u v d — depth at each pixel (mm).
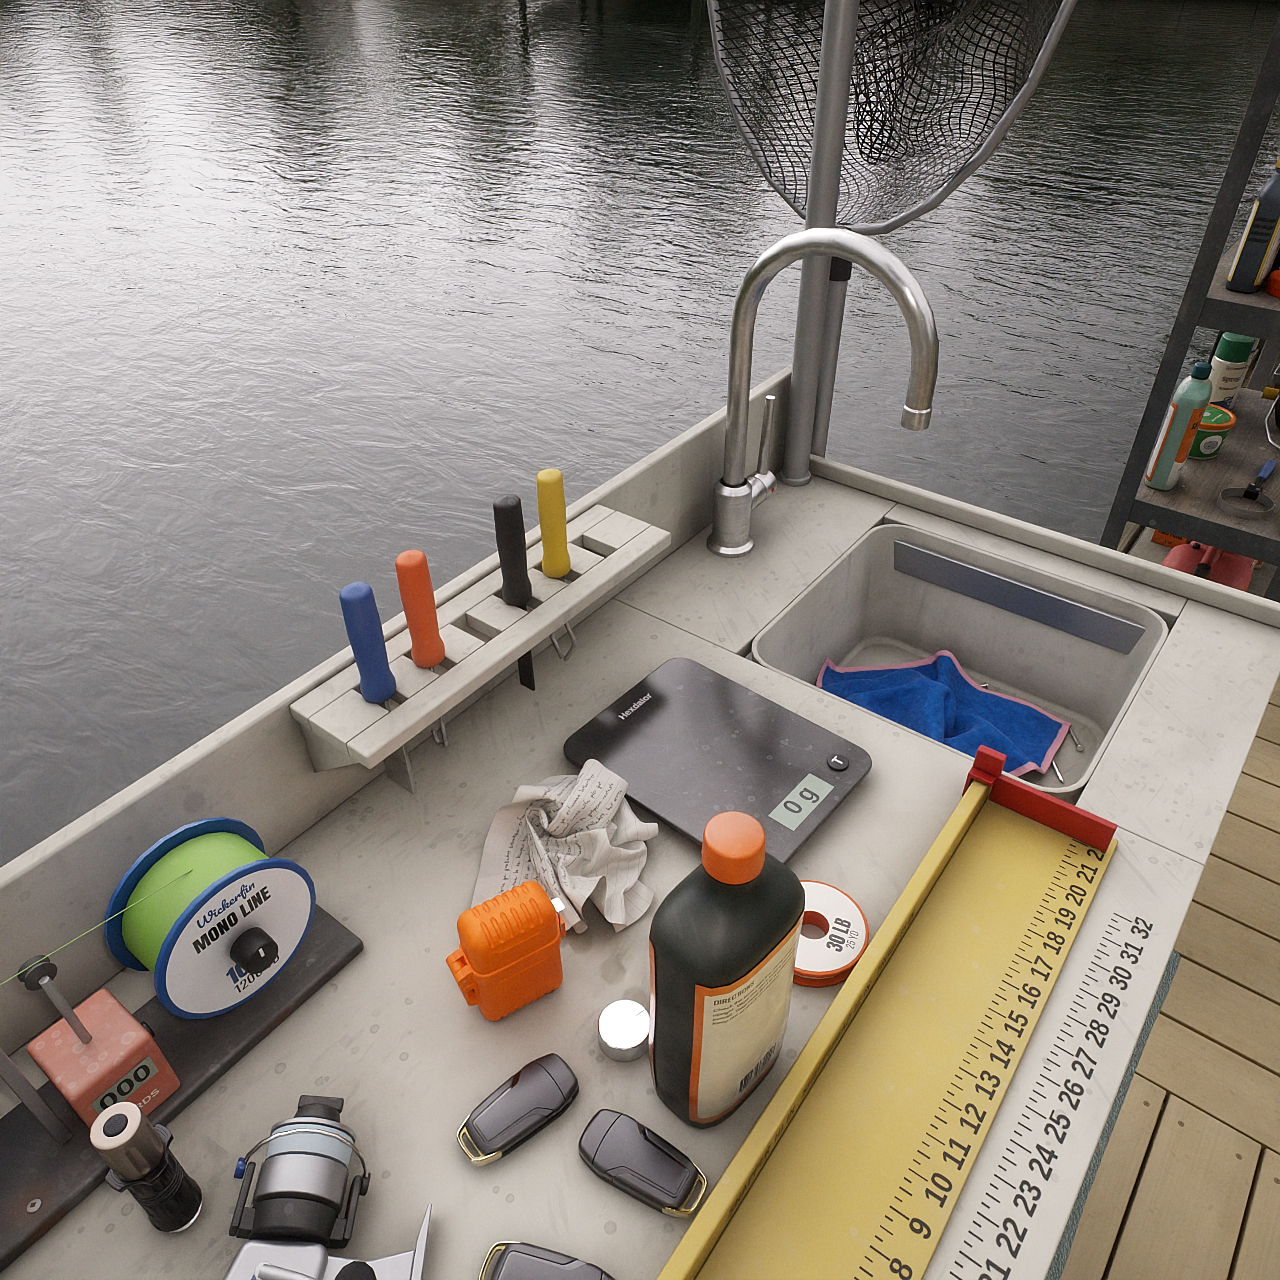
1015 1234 544
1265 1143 1446
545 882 711
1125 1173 1415
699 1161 577
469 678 732
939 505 1132
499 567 850
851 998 626
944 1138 581
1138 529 2695
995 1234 545
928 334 822
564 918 699
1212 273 1664
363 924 711
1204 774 815
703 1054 529
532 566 849
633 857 739
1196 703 884
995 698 1116
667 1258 537
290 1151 538
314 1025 649
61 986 646
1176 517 1911
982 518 1107
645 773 800
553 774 826
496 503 748
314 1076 621
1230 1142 1447
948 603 1139
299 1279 473
